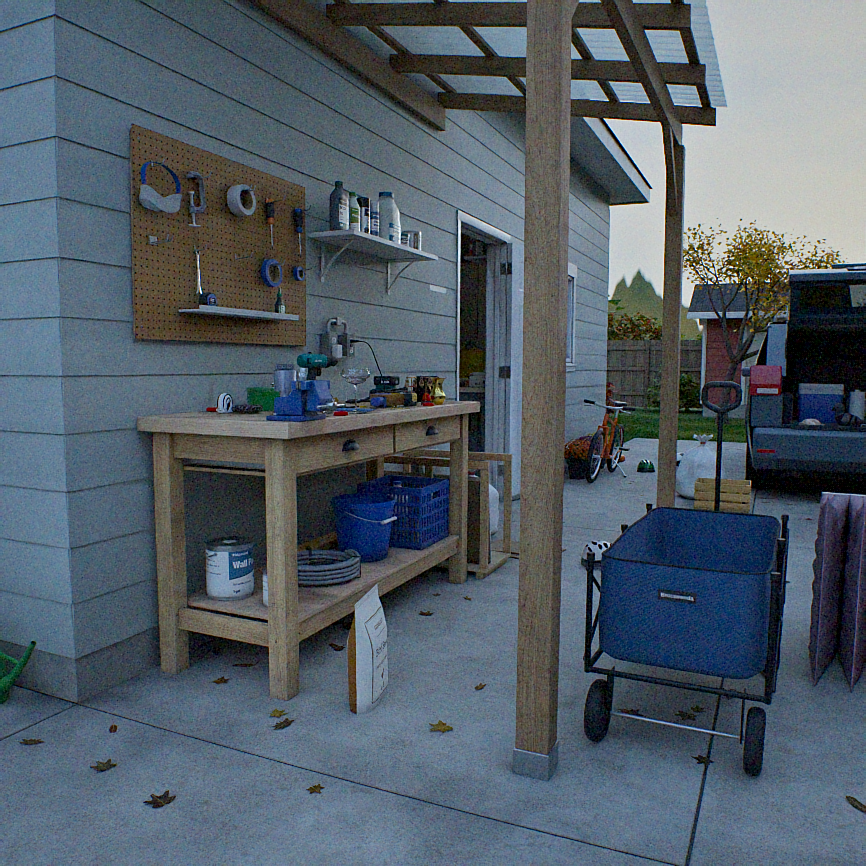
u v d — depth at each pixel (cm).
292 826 173.9
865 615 260.5
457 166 491.2
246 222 297.2
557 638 196.9
